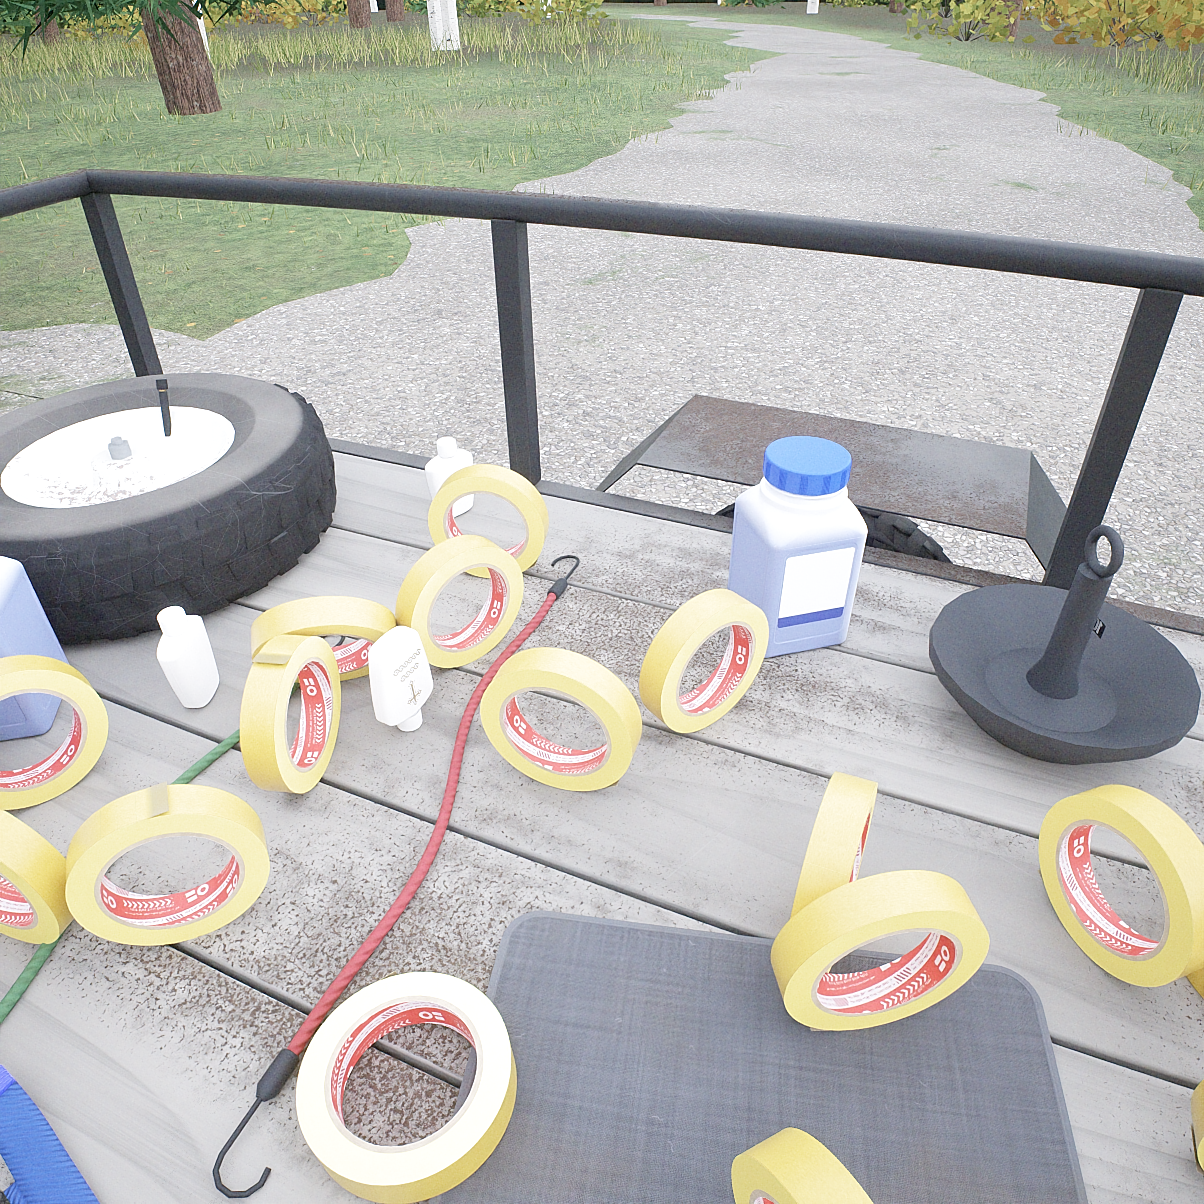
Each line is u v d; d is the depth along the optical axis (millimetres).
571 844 586
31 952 519
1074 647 629
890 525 976
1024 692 659
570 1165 420
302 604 628
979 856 572
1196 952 435
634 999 491
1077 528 758
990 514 846
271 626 628
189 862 575
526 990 496
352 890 556
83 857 460
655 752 654
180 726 688
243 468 789
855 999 469
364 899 552
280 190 895
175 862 575
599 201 776
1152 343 653
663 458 949
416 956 518
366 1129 438
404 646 627
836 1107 440
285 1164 424
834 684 713
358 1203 410
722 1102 444
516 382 914
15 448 859
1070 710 643
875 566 852
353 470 1029
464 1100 446
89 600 721
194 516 740
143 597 734
